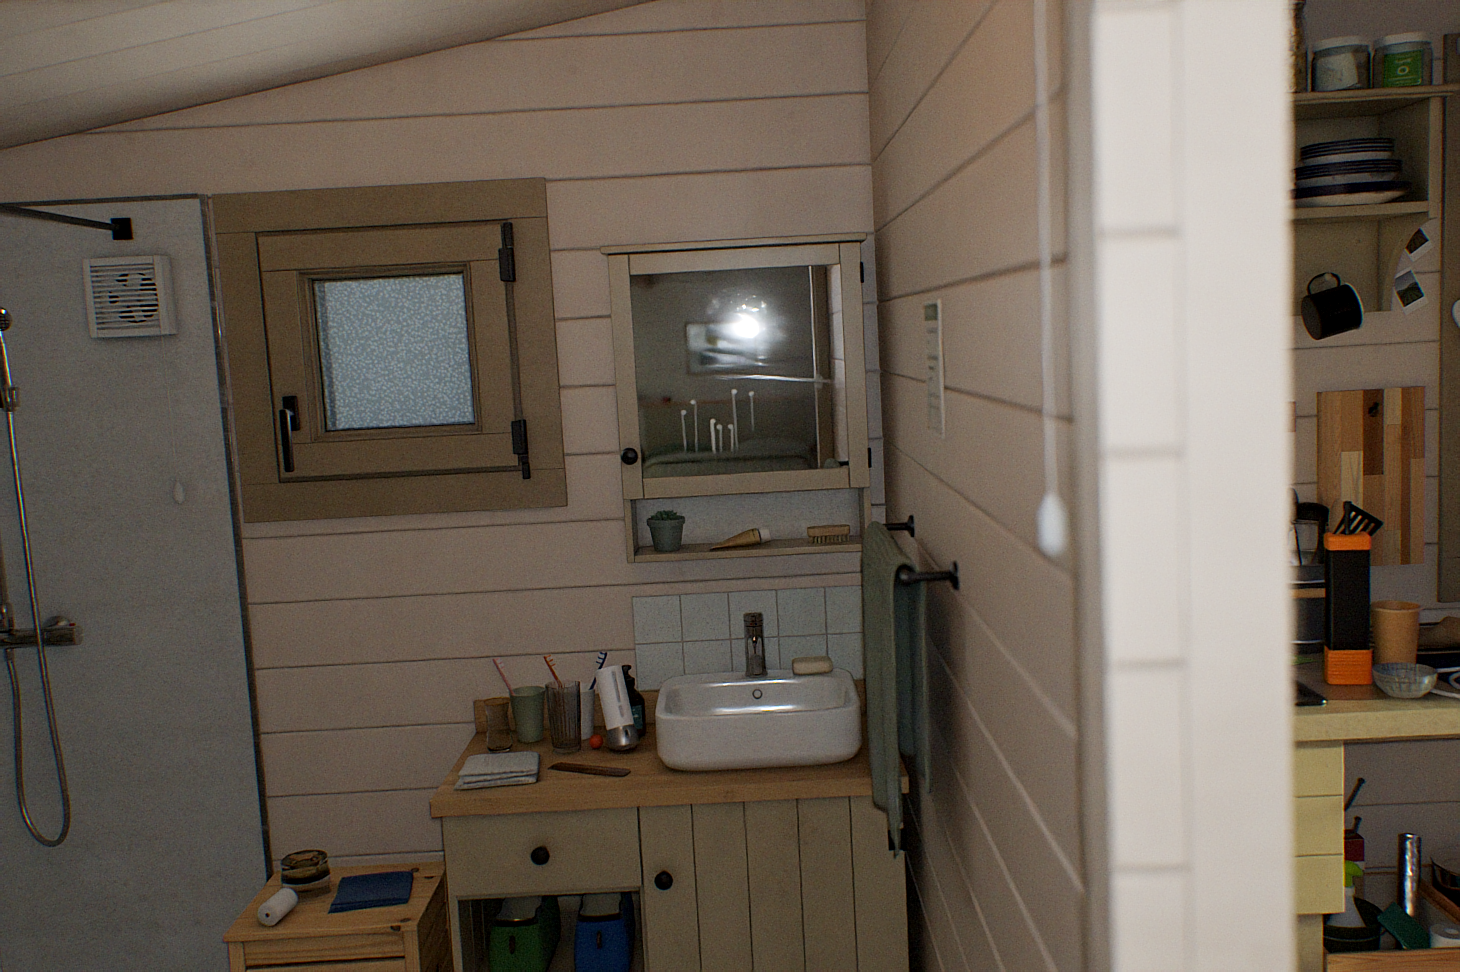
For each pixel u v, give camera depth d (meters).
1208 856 0.917
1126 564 0.893
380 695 2.925
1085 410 0.927
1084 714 0.978
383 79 2.772
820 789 2.493
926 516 2.197
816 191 2.798
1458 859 2.829
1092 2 0.858
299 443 2.826
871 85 2.717
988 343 1.565
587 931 2.624
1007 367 1.460
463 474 2.849
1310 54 2.764
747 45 2.763
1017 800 1.533
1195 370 0.878
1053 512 1.061
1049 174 1.216
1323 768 2.374
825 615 2.897
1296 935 2.504
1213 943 0.924
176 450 2.854
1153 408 0.882
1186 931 0.924
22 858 2.960
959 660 1.917
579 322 2.830
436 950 2.778
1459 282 2.801
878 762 2.164
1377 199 2.569
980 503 1.679
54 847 2.957
